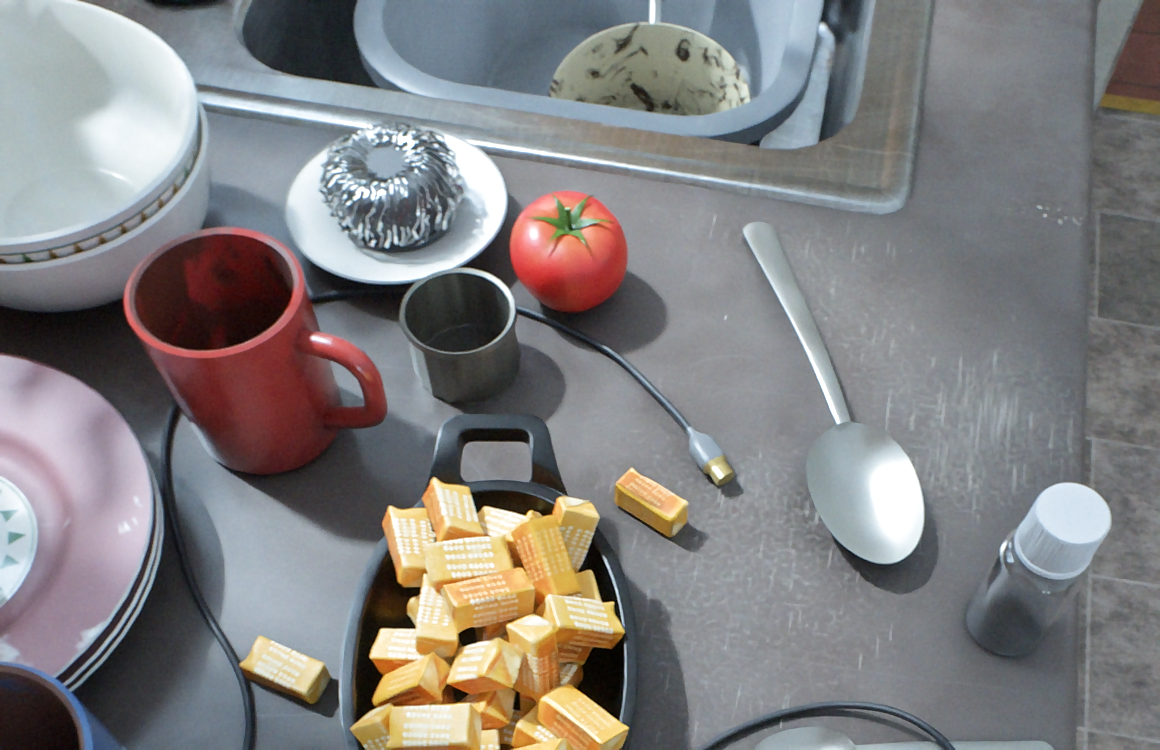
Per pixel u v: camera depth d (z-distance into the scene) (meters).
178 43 0.639
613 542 0.515
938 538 0.523
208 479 0.521
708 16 0.891
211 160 0.606
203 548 0.505
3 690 0.385
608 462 0.534
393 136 0.559
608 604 0.456
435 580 0.433
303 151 0.611
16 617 0.464
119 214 0.489
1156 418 1.733
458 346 0.559
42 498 0.489
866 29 0.673
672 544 0.516
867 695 0.488
